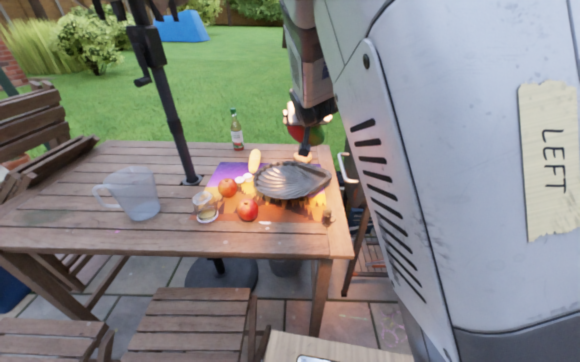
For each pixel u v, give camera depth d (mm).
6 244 640
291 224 722
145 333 701
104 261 1412
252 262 1368
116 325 1120
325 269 719
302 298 1247
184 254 704
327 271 725
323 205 797
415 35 52
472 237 59
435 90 54
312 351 520
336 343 534
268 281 1321
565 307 61
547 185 55
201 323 726
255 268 1342
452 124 54
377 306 1215
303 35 191
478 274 61
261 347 853
